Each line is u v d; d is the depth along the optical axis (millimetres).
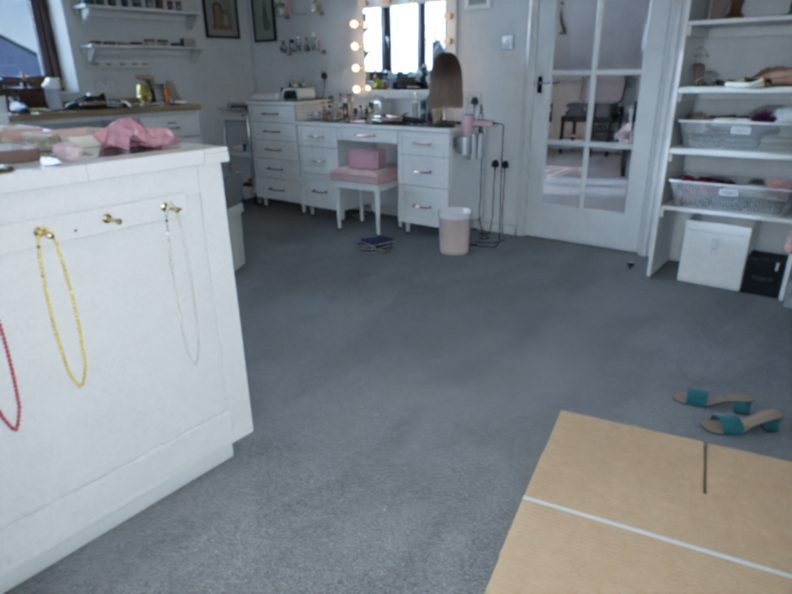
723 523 1335
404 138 3898
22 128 1771
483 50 3861
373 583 1325
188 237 1455
